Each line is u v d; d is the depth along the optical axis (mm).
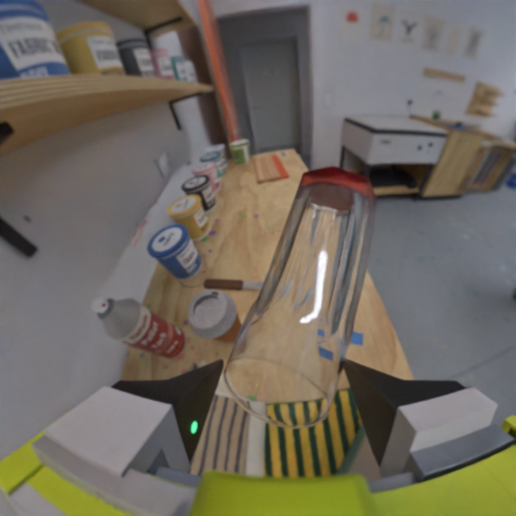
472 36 841
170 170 626
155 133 534
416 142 1310
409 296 1162
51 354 176
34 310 167
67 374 191
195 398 69
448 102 1452
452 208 1743
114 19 259
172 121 657
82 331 241
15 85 56
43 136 174
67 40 122
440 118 1469
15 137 106
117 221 368
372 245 1544
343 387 240
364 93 1523
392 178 1935
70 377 194
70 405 177
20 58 70
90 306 269
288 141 3138
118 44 211
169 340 270
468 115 1519
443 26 859
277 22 1606
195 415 66
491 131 1610
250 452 181
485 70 1055
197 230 504
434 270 1257
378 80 1400
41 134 158
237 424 202
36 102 76
